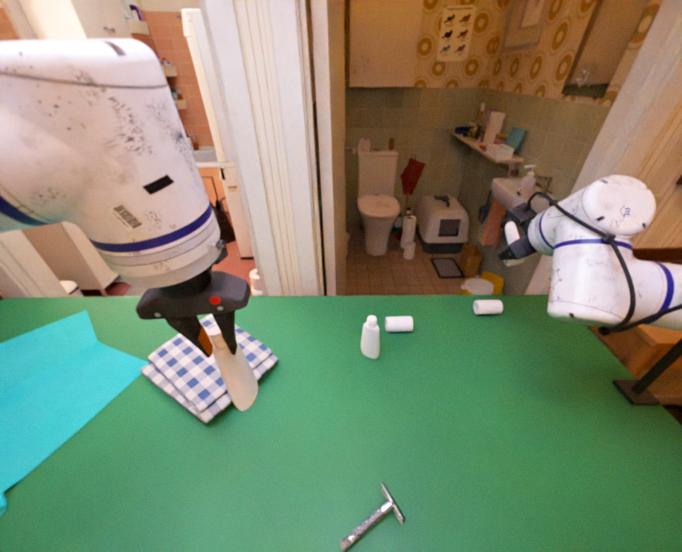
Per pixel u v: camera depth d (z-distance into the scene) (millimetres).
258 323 905
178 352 753
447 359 793
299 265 1008
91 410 680
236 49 663
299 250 973
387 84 2256
